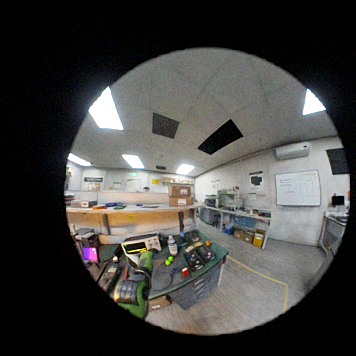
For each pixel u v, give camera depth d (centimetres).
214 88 28.5
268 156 126.9
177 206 53.2
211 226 229.7
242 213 142.1
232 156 195.7
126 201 38.1
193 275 22.6
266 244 97.2
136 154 128.7
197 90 30.7
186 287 18.1
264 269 46.0
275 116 41.2
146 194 52.4
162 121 66.5
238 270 59.0
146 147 117.4
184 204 57.0
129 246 21.1
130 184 210.4
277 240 94.5
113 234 22.9
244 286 32.3
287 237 79.2
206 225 238.4
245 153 168.9
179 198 54.6
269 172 130.0
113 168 140.0
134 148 103.5
